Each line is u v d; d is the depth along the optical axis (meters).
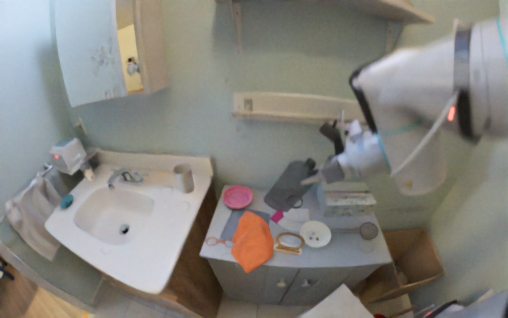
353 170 0.349
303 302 0.806
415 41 0.341
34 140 0.495
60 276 0.557
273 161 0.701
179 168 0.662
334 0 0.315
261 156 0.695
